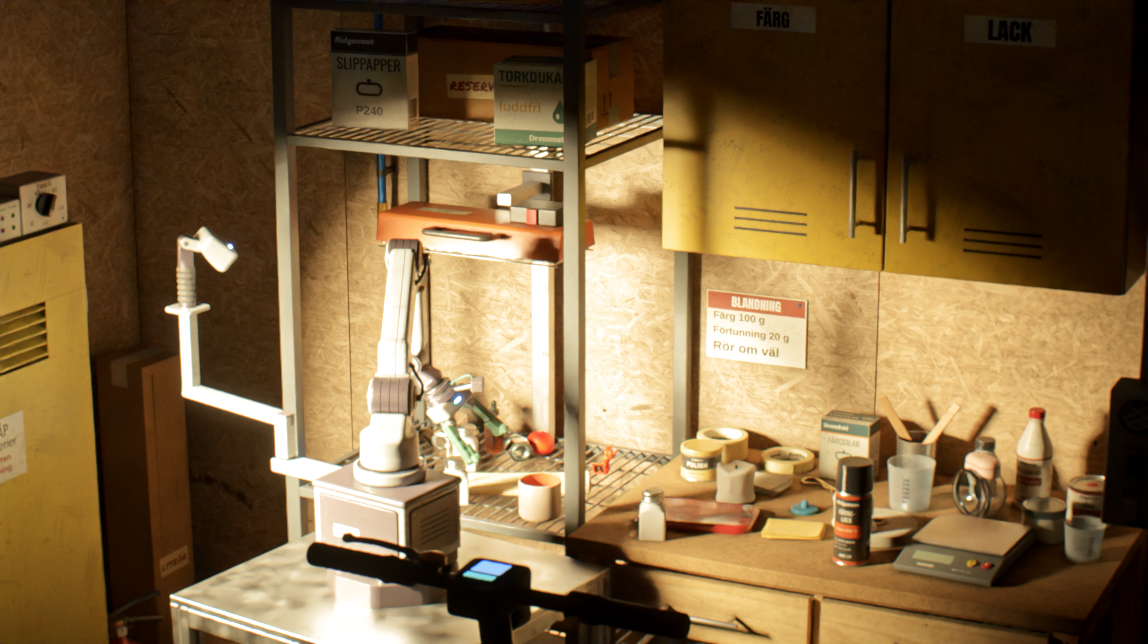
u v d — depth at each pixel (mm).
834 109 3713
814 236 3765
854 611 3494
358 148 3923
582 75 3698
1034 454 3775
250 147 4683
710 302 4197
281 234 4034
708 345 4212
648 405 4302
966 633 3402
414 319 3838
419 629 3417
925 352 4000
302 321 4685
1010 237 3591
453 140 3930
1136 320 3794
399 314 3669
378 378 3605
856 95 3690
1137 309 3790
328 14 4534
